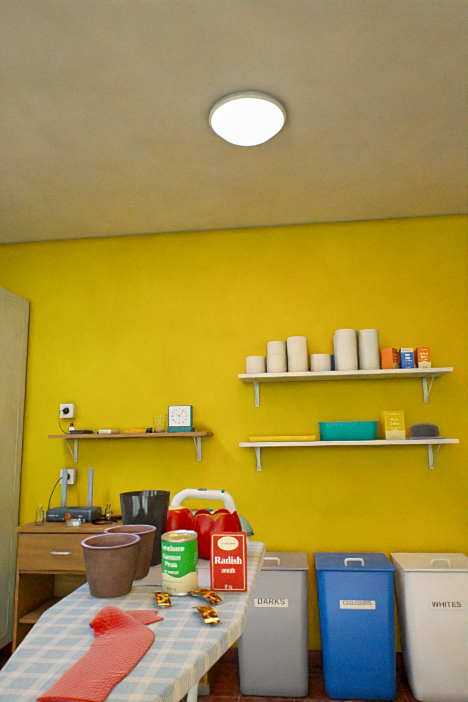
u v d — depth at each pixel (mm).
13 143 2186
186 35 1616
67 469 2824
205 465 2909
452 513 2713
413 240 2986
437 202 2816
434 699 2269
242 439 2909
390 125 2107
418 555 2606
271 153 2302
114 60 1717
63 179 2498
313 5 1511
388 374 2678
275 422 2903
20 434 3020
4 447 2849
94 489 2960
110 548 991
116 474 2960
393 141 2222
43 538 2515
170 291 3110
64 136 2143
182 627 837
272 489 2843
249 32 1608
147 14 1533
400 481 2771
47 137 2148
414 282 2944
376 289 2963
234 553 1036
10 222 2977
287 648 2369
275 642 2378
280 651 2371
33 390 3106
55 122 2048
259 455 2877
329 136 2178
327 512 2789
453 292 2908
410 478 2768
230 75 1799
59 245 3250
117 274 3169
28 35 1603
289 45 1665
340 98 1933
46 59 1706
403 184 2607
